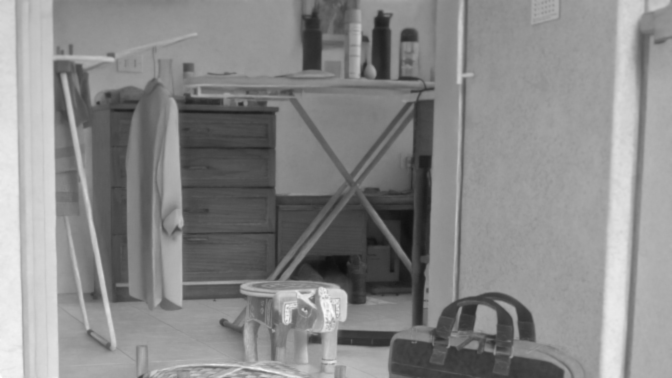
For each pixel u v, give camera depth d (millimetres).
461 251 2779
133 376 3403
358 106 5780
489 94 2616
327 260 5653
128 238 4151
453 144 2787
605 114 2215
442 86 2821
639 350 2235
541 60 2411
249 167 5194
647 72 2193
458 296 2837
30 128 2429
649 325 2202
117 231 5049
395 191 5586
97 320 4564
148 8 5358
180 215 3745
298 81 4012
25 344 2508
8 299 2495
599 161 2243
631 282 2272
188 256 5174
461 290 2789
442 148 2840
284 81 4011
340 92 4325
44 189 2468
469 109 2705
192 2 5420
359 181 4269
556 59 2359
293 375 2398
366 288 5539
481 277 2696
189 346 3955
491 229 2642
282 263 4338
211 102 5136
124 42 5350
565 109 2340
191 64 5193
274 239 5291
